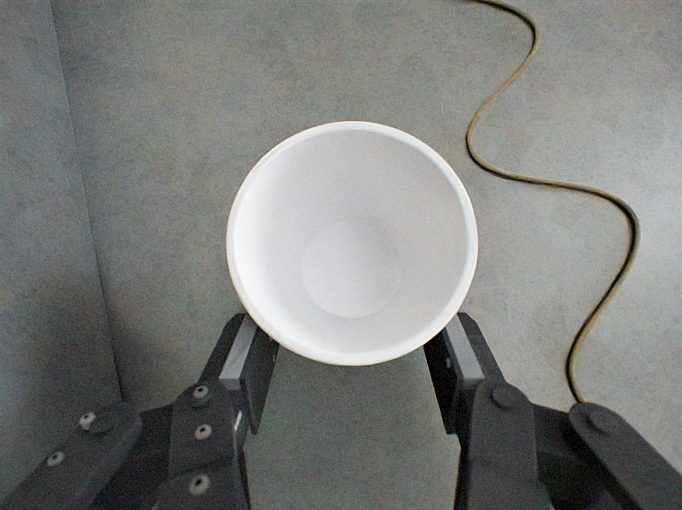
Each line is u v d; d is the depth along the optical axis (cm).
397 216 13.4
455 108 17.0
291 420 14.3
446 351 9.4
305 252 14.9
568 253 15.5
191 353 14.9
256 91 17.4
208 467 6.2
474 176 16.3
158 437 7.6
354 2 18.3
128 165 16.7
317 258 15.1
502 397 7.6
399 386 14.5
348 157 11.3
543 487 5.7
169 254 15.8
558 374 14.5
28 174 13.2
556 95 17.0
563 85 17.1
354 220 15.1
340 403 14.4
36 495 6.1
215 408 7.6
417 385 14.5
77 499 6.1
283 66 17.6
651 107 16.8
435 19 18.0
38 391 10.9
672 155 16.3
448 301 9.2
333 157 11.2
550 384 14.4
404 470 13.9
